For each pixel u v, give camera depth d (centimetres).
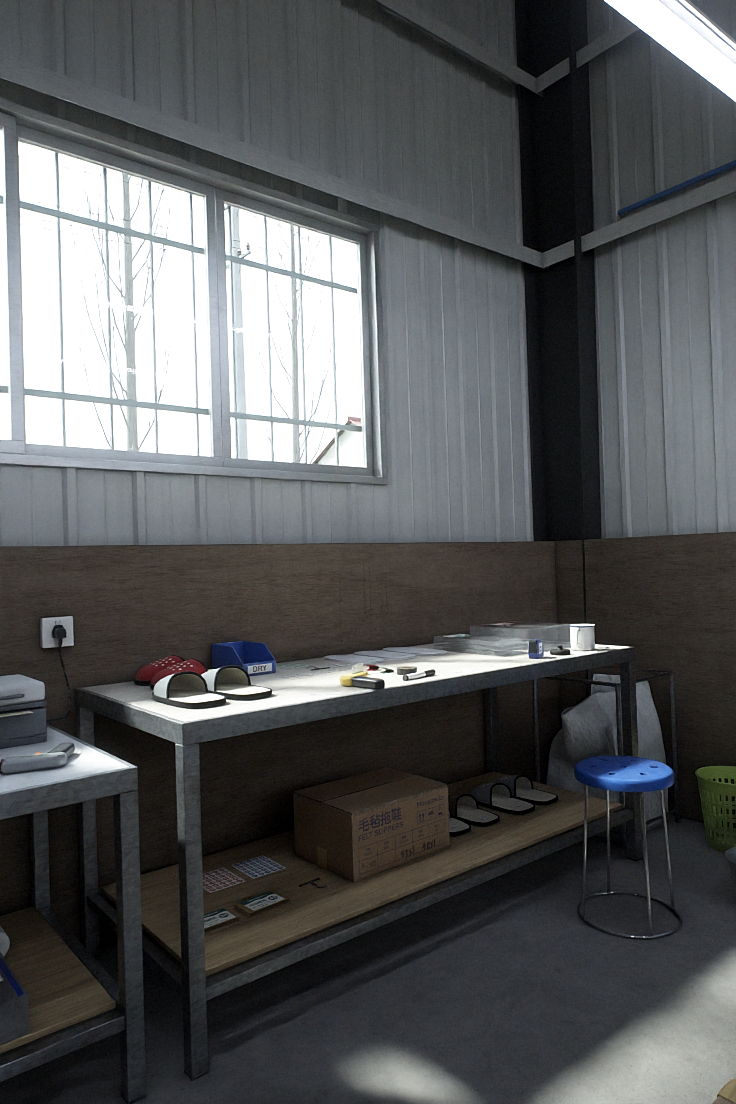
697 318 325.3
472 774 327.6
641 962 207.2
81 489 239.9
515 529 372.1
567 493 373.3
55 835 218.3
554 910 239.4
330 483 301.8
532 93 386.1
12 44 230.9
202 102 271.1
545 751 359.4
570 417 371.2
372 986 199.6
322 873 224.9
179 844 168.0
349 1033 179.9
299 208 296.0
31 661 215.7
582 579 356.3
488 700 330.2
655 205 328.9
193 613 247.6
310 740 275.0
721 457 316.8
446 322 346.2
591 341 362.1
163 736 173.7
